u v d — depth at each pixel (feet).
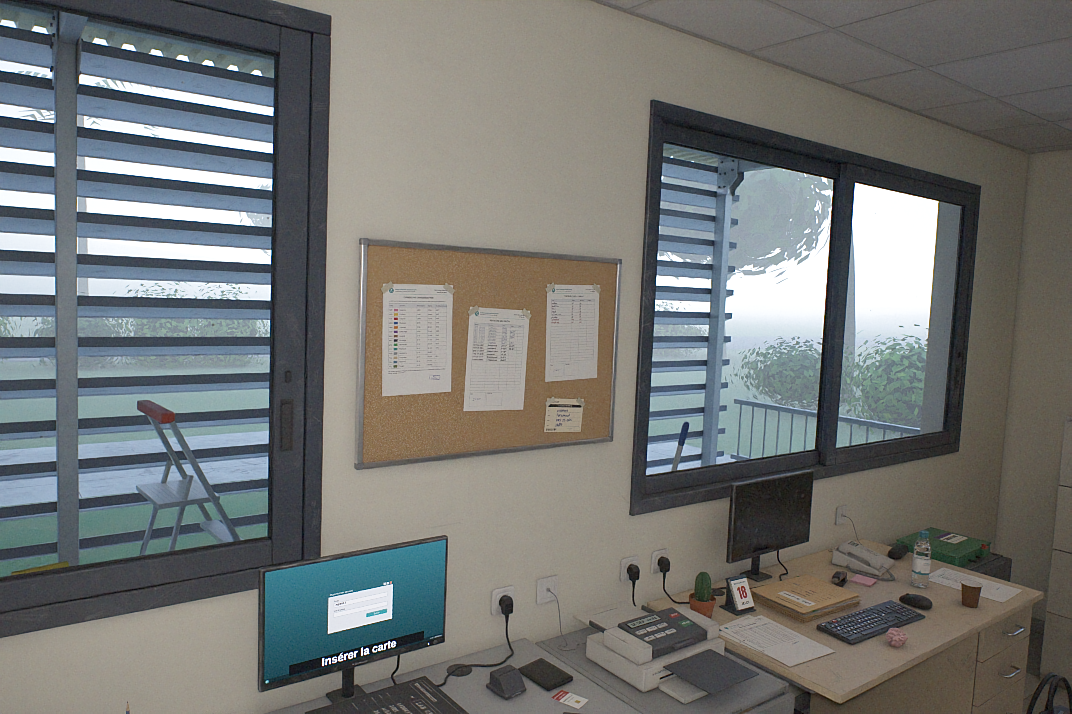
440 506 7.111
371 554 6.252
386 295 6.545
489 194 7.136
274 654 5.833
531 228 7.457
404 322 6.671
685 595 9.047
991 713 9.184
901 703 9.657
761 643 7.829
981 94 10.348
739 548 9.170
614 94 7.942
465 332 7.055
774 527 9.558
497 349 7.281
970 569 11.064
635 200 8.248
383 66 6.402
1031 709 6.820
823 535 11.020
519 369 7.456
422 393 6.837
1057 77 9.476
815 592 8.912
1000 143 13.289
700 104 8.722
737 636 7.970
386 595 6.367
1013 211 13.863
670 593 9.141
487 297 7.166
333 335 6.346
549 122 7.476
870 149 10.886
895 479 12.124
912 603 8.940
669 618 7.586
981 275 13.311
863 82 10.069
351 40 6.218
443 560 6.673
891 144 11.207
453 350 6.995
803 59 9.233
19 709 5.223
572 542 8.132
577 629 8.285
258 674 5.807
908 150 11.505
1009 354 14.284
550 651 7.629
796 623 8.373
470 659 7.258
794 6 7.599
